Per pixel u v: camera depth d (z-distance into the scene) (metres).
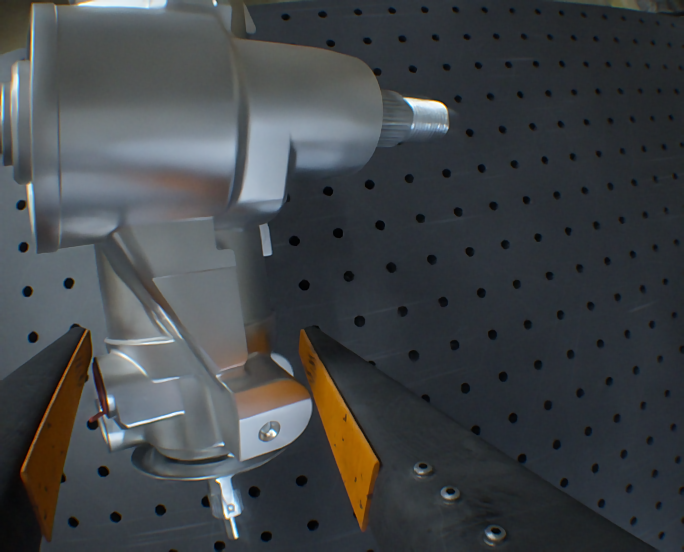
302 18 0.305
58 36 0.085
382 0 0.320
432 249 0.284
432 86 0.310
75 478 0.221
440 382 0.267
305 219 0.274
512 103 0.320
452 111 0.309
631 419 0.284
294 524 0.237
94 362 0.126
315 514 0.240
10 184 0.248
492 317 0.281
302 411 0.132
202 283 0.120
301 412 0.132
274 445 0.129
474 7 0.335
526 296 0.289
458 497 0.075
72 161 0.089
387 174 0.290
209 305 0.120
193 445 0.133
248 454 0.125
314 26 0.305
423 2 0.327
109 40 0.091
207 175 0.109
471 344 0.275
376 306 0.271
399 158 0.294
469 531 0.068
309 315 0.263
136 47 0.094
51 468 0.085
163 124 0.098
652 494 0.275
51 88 0.082
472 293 0.283
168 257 0.114
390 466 0.087
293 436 0.132
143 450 0.154
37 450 0.078
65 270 0.244
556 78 0.333
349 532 0.240
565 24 0.350
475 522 0.070
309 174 0.140
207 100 0.102
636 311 0.302
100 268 0.134
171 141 0.100
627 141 0.334
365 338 0.265
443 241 0.286
